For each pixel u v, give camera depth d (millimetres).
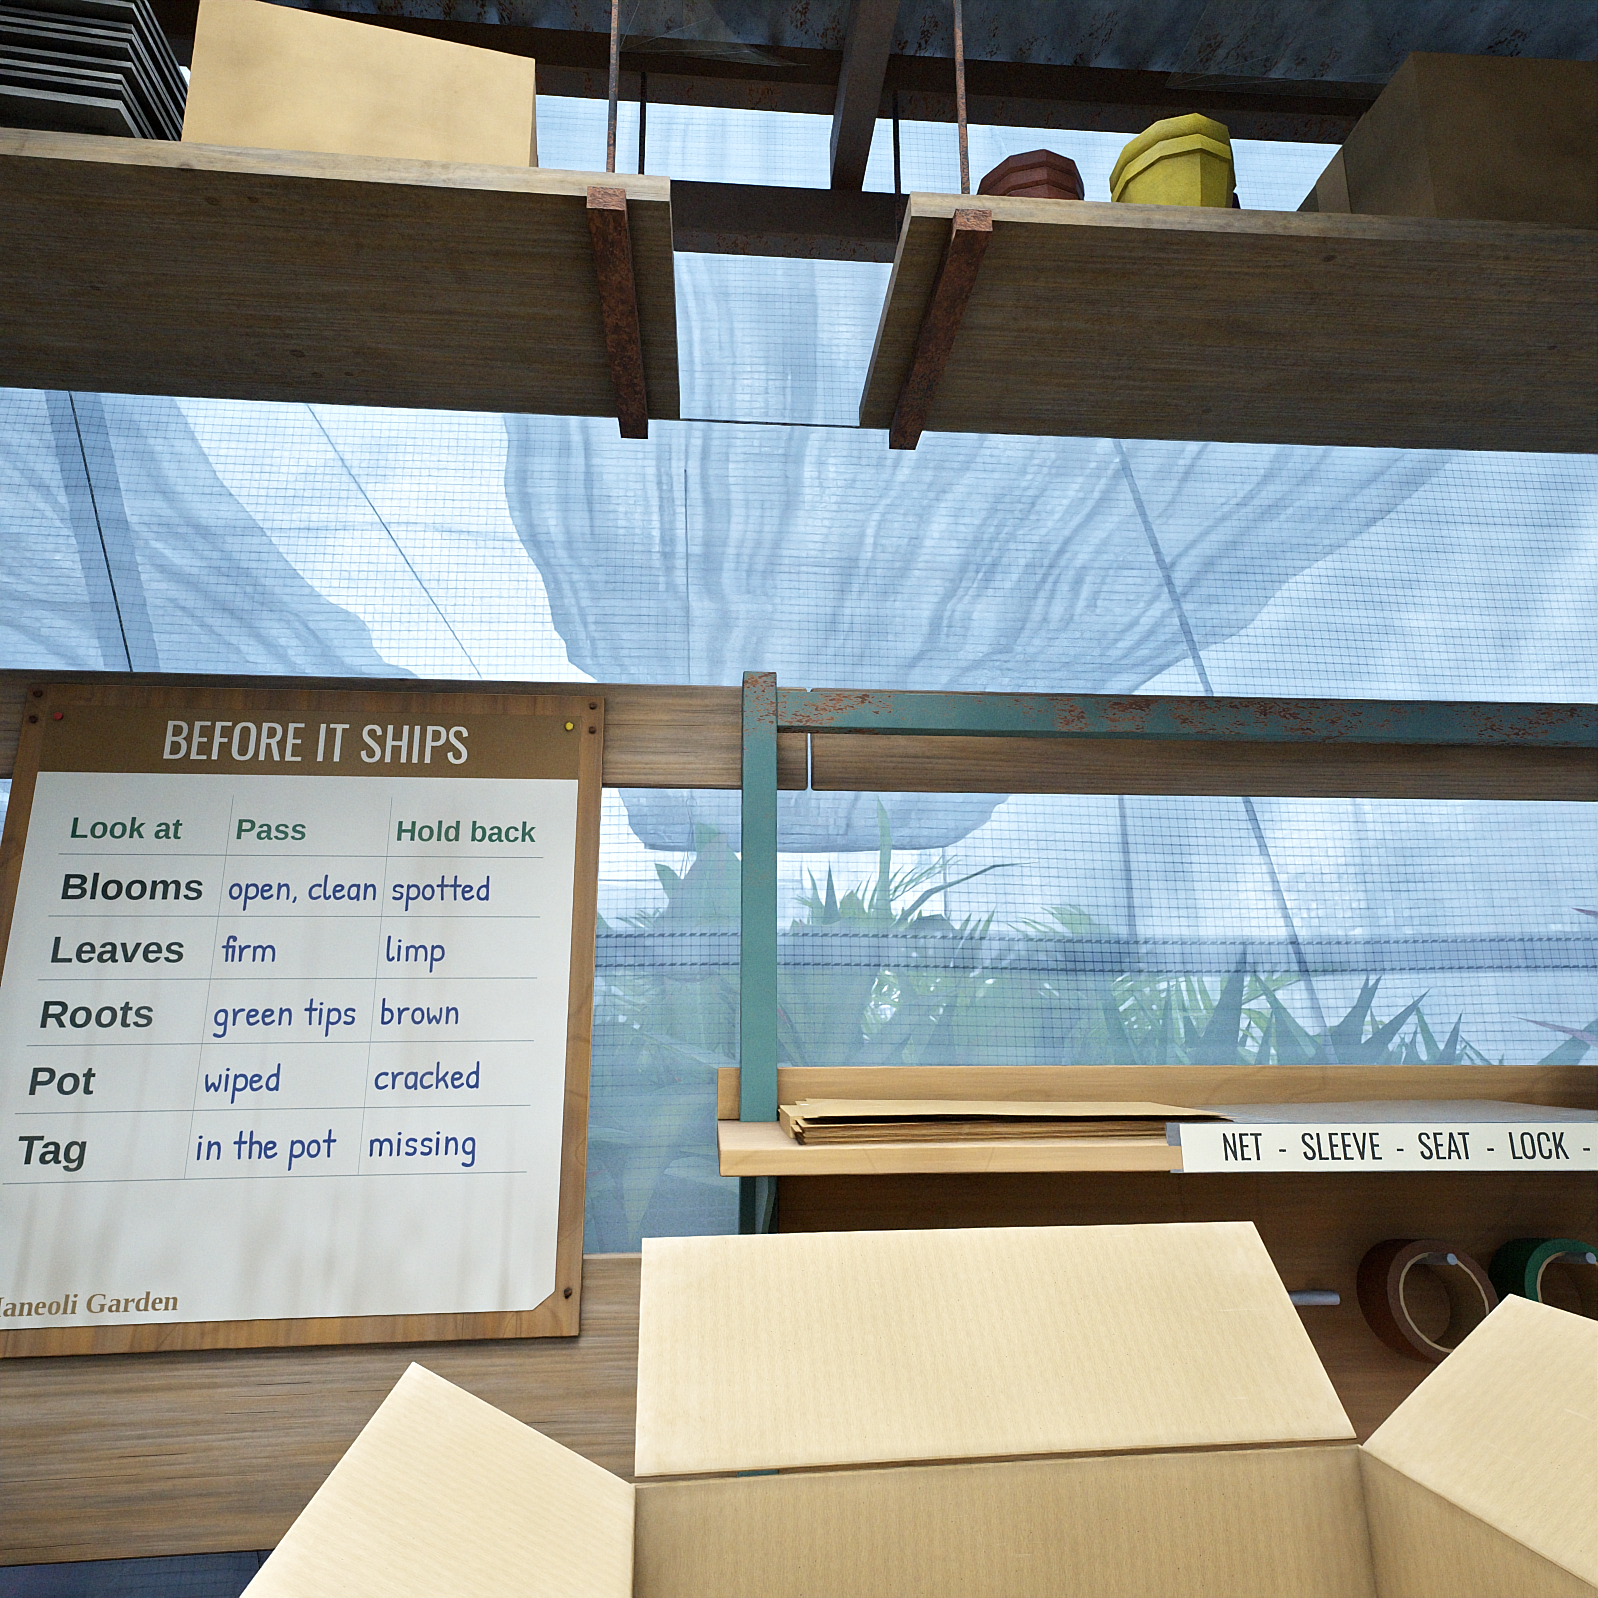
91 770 1070
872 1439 541
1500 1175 1031
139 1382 959
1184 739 1133
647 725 1139
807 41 1258
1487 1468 505
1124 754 1176
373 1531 366
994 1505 536
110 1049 1010
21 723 1086
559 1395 982
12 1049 1004
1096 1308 610
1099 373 1054
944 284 901
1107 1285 623
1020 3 1202
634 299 925
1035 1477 542
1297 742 1196
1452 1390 559
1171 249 891
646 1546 511
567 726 1117
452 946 1058
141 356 1027
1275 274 921
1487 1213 1021
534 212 847
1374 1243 1006
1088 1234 649
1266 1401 577
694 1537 515
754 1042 997
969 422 1136
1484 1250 1013
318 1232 988
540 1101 1030
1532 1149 796
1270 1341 605
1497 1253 998
